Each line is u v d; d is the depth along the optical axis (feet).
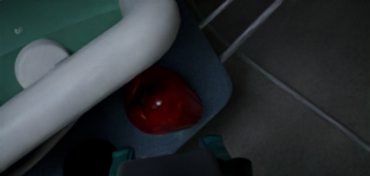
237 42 1.499
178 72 1.351
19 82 0.854
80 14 0.889
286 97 2.189
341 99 1.987
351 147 1.774
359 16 2.324
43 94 0.693
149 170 0.405
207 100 1.448
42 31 0.860
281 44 2.512
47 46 0.841
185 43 1.324
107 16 0.910
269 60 2.467
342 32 2.307
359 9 2.365
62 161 1.267
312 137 1.923
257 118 2.192
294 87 2.209
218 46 2.838
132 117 1.189
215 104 1.472
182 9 1.279
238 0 3.129
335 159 1.776
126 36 0.736
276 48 2.510
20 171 0.935
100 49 0.727
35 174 1.238
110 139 1.321
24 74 0.838
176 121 1.167
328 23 2.422
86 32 0.901
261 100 2.270
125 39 0.735
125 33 0.739
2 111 0.684
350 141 1.798
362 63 2.072
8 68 0.846
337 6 2.487
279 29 2.625
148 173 0.398
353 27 2.288
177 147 1.465
